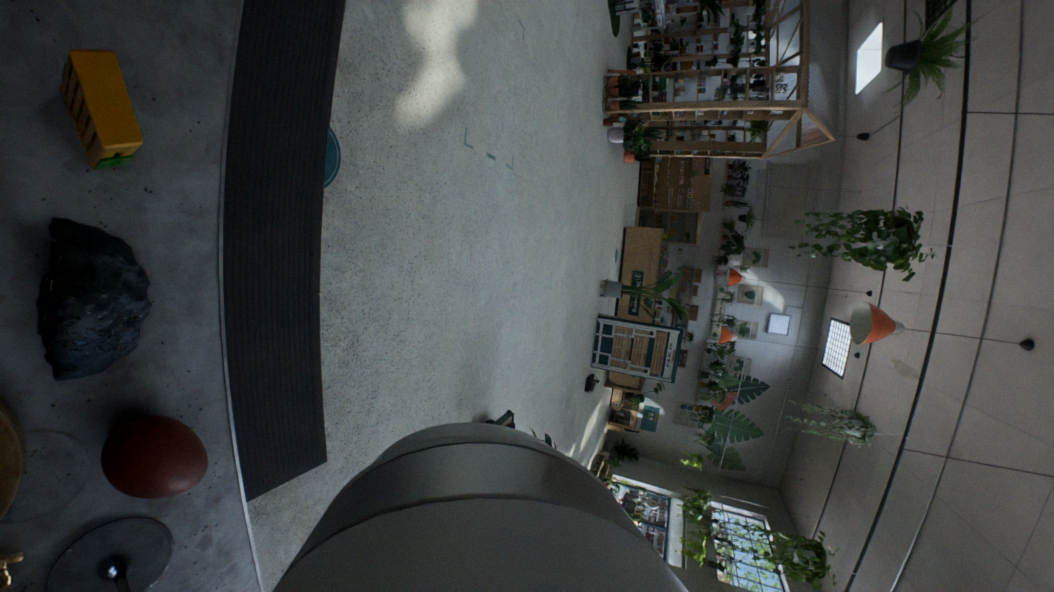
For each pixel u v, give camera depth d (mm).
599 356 6113
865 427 2439
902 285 4625
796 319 7833
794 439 7932
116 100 133
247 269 996
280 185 1058
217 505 261
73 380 171
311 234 1197
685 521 7354
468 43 1855
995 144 3001
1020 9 2570
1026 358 2489
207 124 229
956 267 3536
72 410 170
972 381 3086
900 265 2284
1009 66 2776
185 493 236
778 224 7894
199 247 238
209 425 255
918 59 2006
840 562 4763
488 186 2291
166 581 219
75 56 115
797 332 7835
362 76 1276
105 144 133
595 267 5440
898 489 3923
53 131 149
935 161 4007
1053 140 2340
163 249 215
